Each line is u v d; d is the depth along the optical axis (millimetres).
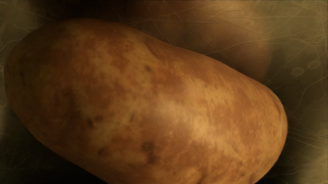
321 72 227
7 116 236
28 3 188
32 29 198
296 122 253
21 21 195
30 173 272
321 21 204
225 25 203
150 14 197
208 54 214
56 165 268
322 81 232
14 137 248
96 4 191
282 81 230
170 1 193
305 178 294
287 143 266
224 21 202
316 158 279
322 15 202
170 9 195
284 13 200
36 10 191
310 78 230
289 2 196
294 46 214
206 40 209
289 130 258
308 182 298
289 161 279
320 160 281
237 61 219
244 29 205
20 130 244
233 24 203
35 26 197
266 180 292
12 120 238
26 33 199
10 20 194
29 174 273
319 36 210
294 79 229
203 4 195
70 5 191
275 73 226
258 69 223
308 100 241
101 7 193
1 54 207
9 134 246
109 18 197
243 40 210
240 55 216
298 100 241
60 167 269
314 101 242
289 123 253
